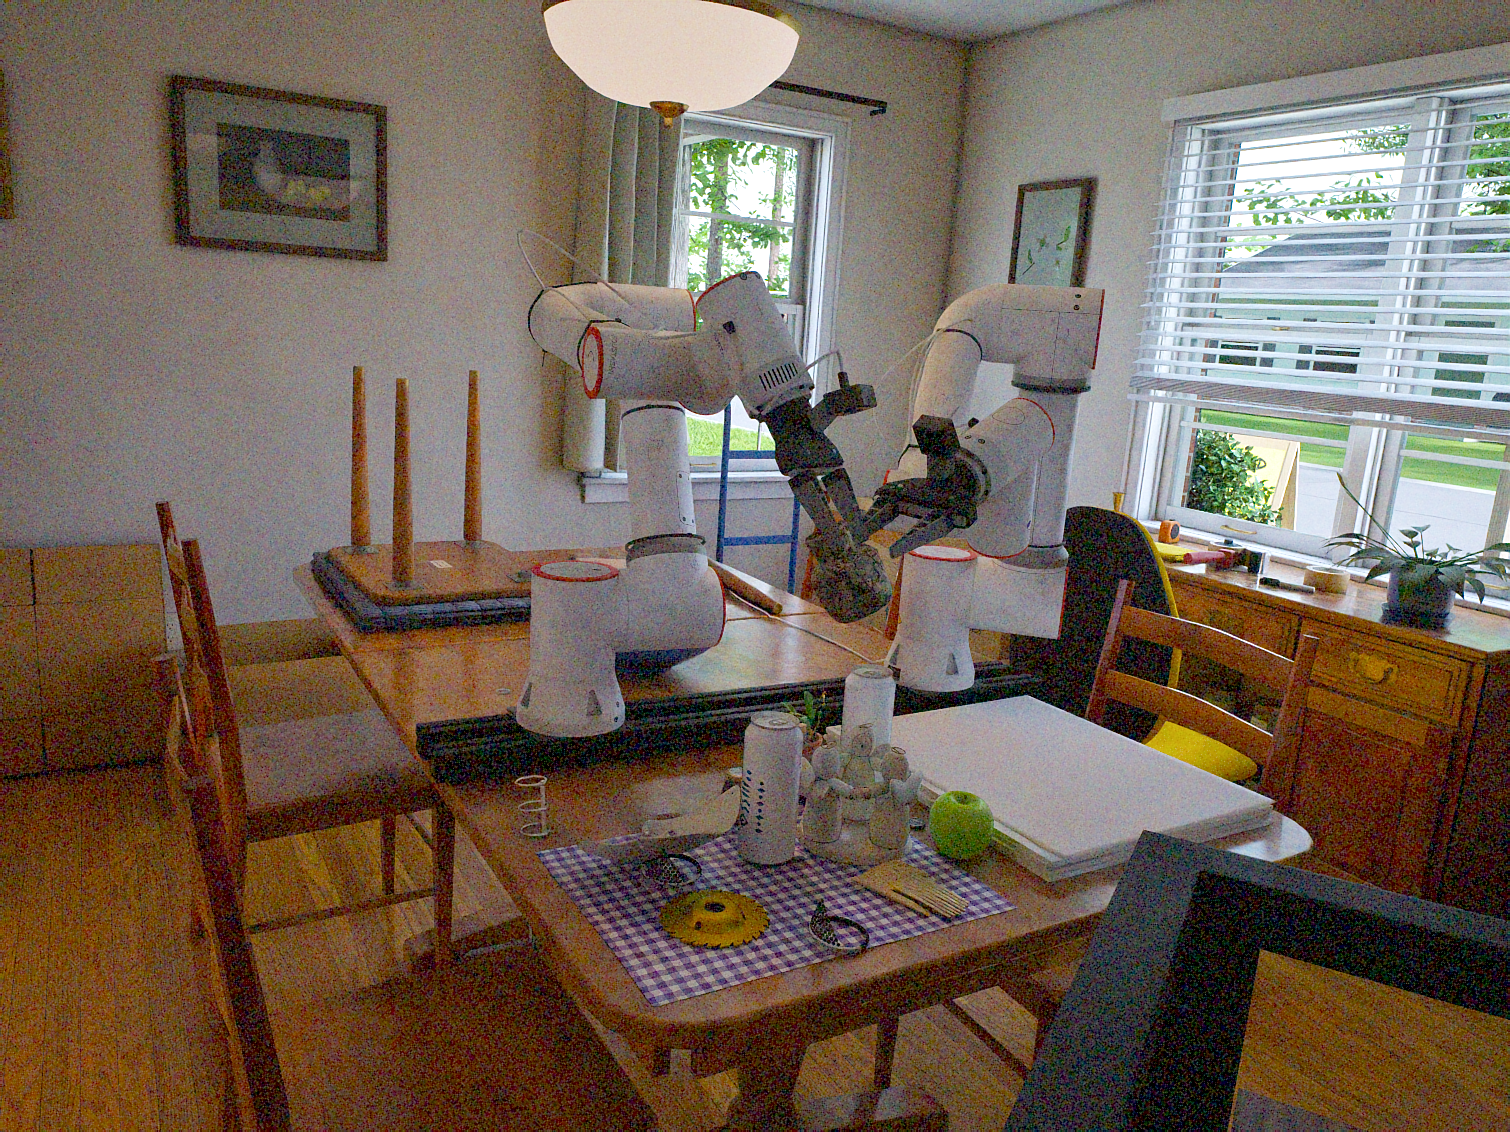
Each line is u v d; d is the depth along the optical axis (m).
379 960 2.360
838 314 4.252
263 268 3.246
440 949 2.279
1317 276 3.049
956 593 1.764
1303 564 3.160
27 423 3.044
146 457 3.204
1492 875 2.633
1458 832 2.503
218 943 0.995
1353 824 2.658
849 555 1.175
